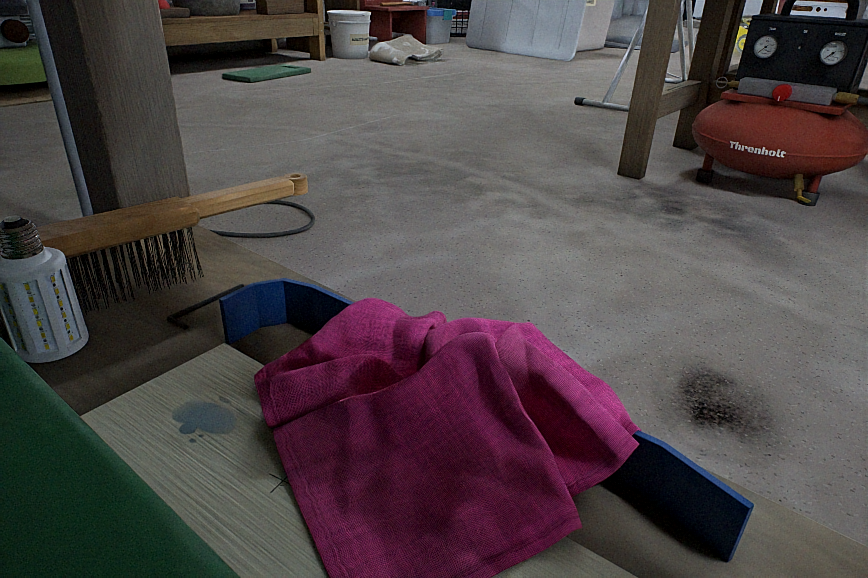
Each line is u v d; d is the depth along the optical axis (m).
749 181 1.585
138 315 0.521
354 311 0.453
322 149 1.730
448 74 3.023
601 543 0.327
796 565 0.319
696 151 1.841
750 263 1.129
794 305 0.988
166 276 0.556
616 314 0.944
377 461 0.343
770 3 2.133
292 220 1.247
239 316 0.485
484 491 0.320
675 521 0.342
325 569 0.287
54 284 0.443
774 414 0.739
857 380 0.808
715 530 0.320
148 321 0.512
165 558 0.097
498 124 2.080
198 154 1.647
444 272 1.056
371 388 0.392
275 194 0.614
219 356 0.438
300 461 0.343
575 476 0.347
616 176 1.588
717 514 0.316
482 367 0.360
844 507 0.612
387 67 3.168
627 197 1.441
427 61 3.347
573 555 0.298
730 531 0.312
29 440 0.119
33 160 1.553
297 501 0.320
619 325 0.915
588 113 2.289
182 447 0.355
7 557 0.096
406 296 0.974
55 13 0.587
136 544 0.099
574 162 1.693
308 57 3.411
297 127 1.952
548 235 1.218
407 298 0.969
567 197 1.428
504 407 0.350
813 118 1.350
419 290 0.994
